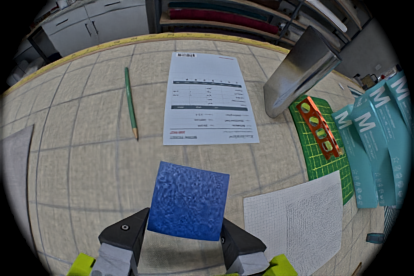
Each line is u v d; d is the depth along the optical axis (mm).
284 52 334
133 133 166
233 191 161
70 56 201
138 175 149
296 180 181
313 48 101
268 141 197
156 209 100
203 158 171
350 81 485
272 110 198
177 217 101
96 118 163
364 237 147
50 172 115
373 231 156
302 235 146
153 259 112
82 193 122
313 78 113
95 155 145
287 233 146
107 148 152
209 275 113
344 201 178
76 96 168
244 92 223
